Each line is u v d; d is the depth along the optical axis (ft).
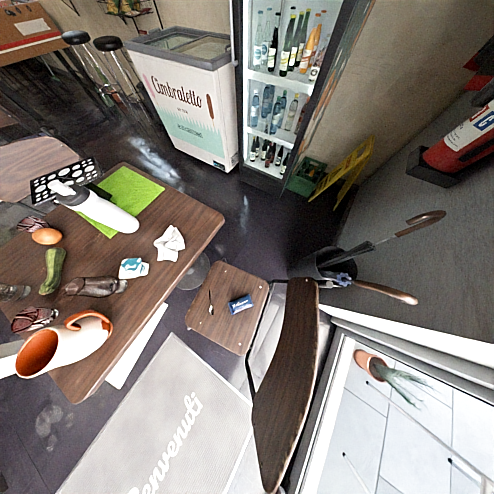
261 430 0.933
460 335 1.014
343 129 3.726
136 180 1.849
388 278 1.817
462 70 2.265
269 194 4.892
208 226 1.550
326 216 4.495
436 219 1.329
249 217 4.484
